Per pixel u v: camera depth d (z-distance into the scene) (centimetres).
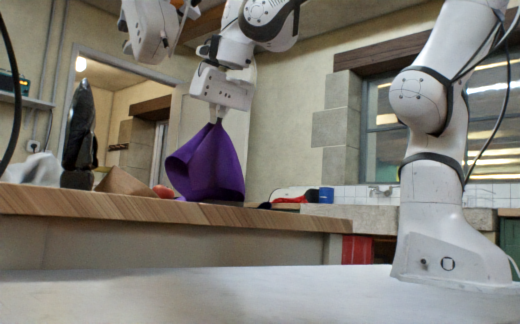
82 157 81.7
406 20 333.2
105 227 67.8
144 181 613.0
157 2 62.0
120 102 637.2
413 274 74.2
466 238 71.2
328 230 105.3
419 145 84.7
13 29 321.2
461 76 71.5
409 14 332.2
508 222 215.2
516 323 45.7
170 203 72.1
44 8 338.3
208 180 94.4
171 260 76.4
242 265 89.0
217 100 97.0
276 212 91.6
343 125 357.7
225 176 97.5
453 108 76.9
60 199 59.1
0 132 311.3
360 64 355.1
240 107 105.3
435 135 81.6
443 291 63.7
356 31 364.1
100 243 67.0
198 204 76.4
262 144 419.8
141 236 72.3
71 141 79.6
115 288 46.8
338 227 108.5
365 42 356.1
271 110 418.8
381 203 322.0
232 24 95.6
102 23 373.1
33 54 330.5
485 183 275.1
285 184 391.4
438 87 72.5
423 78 73.1
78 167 81.9
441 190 75.9
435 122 76.5
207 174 94.4
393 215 251.6
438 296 58.0
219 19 350.4
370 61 348.9
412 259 74.7
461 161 78.9
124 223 70.1
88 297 40.8
